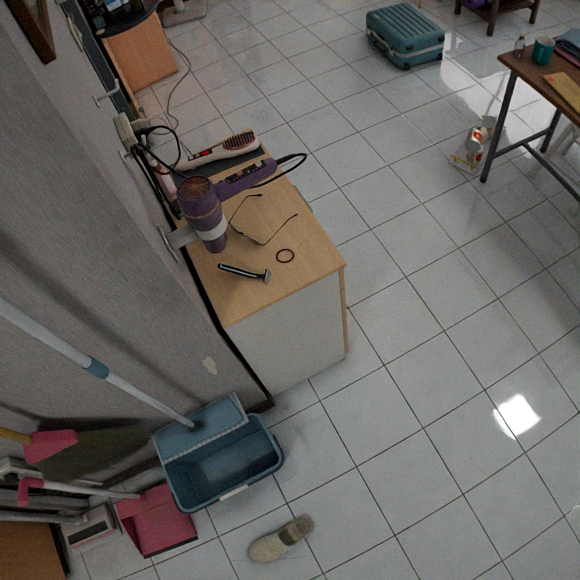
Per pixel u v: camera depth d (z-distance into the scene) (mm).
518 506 1484
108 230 674
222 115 2610
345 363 1835
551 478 1505
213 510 1643
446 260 1975
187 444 1413
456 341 1806
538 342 1748
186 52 3011
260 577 1509
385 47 2595
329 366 1822
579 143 1981
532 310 1812
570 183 2070
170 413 1208
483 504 1512
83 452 1144
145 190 1102
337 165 2303
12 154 486
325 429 1728
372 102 2490
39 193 554
